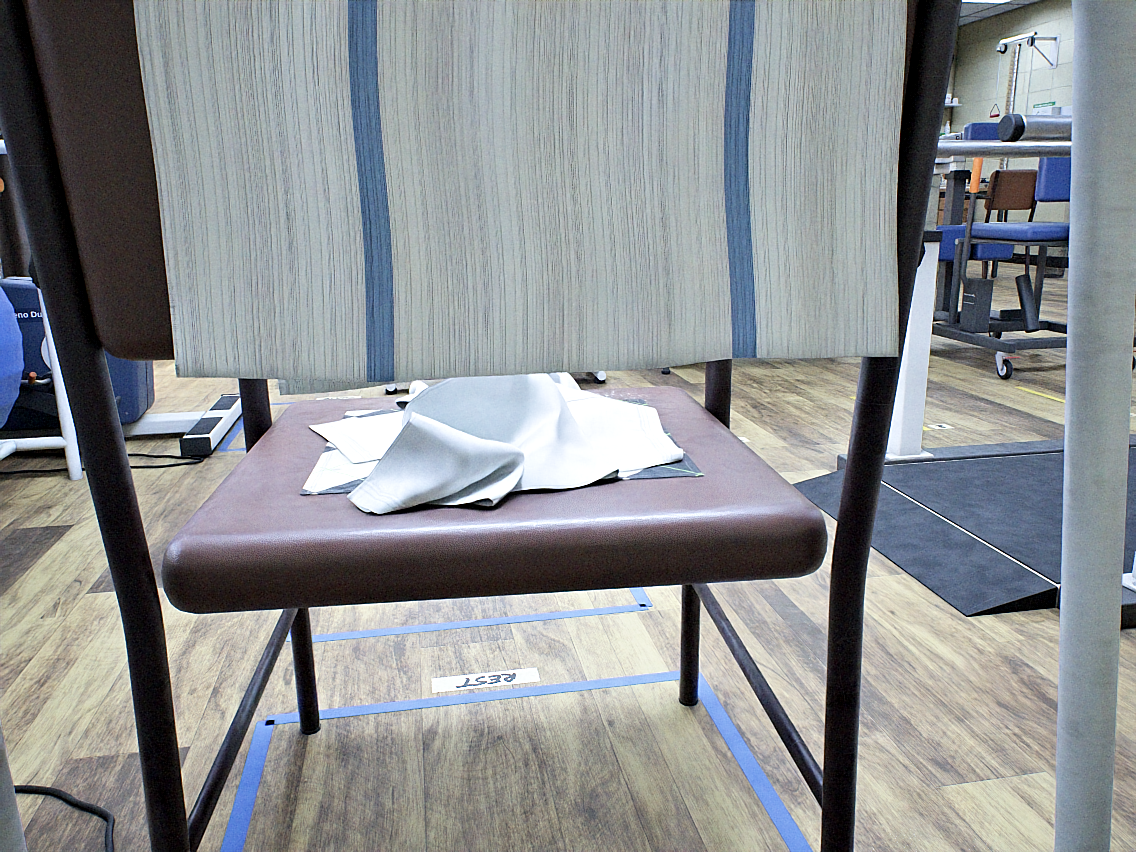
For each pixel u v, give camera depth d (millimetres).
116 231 501
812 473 2259
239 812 1031
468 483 708
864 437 622
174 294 440
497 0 427
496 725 1196
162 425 2665
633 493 724
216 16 410
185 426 2678
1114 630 609
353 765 1115
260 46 416
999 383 3291
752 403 3032
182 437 2701
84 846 980
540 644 1412
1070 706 636
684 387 3304
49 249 507
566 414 820
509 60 435
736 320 493
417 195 448
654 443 857
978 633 1425
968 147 1946
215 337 446
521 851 963
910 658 1352
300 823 1012
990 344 3404
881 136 484
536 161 450
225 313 444
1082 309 556
